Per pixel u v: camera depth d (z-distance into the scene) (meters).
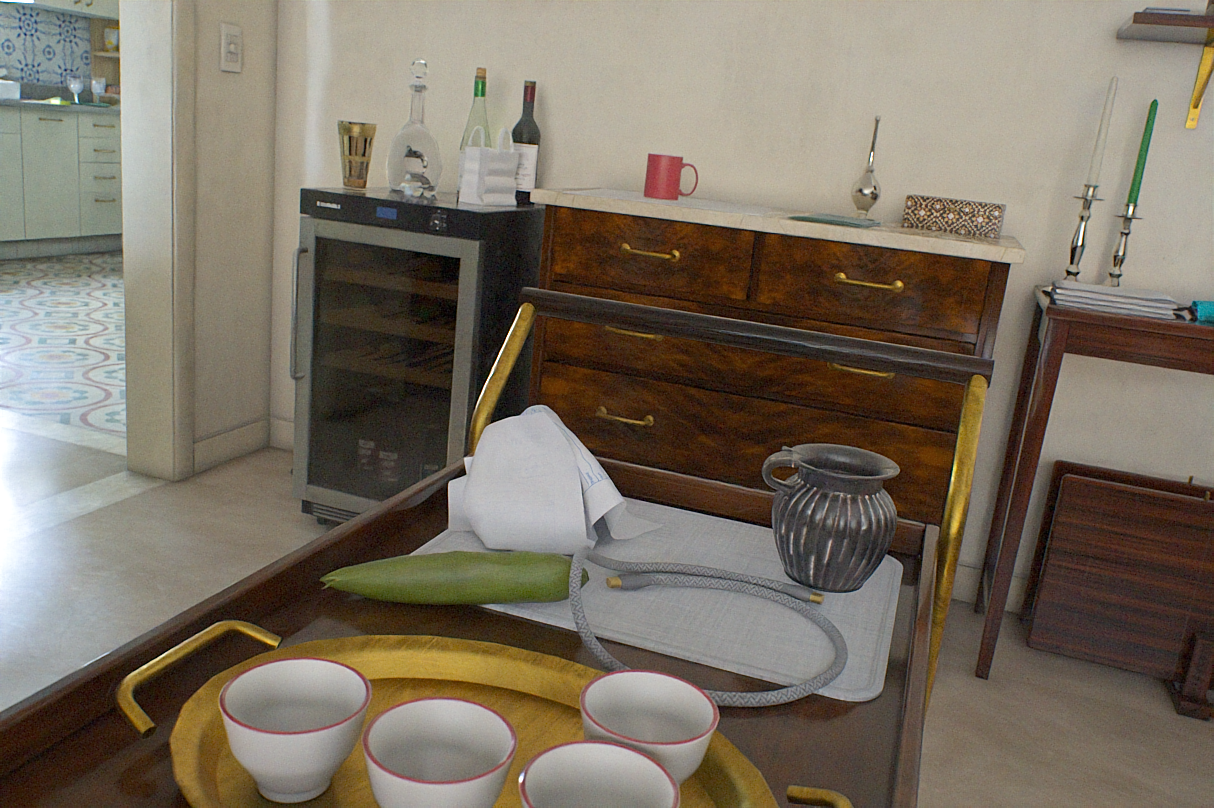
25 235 5.922
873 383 2.040
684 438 2.197
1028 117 2.278
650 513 0.889
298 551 0.677
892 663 0.670
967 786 1.762
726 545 0.834
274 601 0.649
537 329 2.280
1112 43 2.195
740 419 2.146
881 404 2.043
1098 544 2.139
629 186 2.613
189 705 0.507
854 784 0.534
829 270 2.023
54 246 6.208
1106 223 2.270
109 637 1.949
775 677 0.630
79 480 2.711
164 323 2.672
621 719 0.522
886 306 2.001
